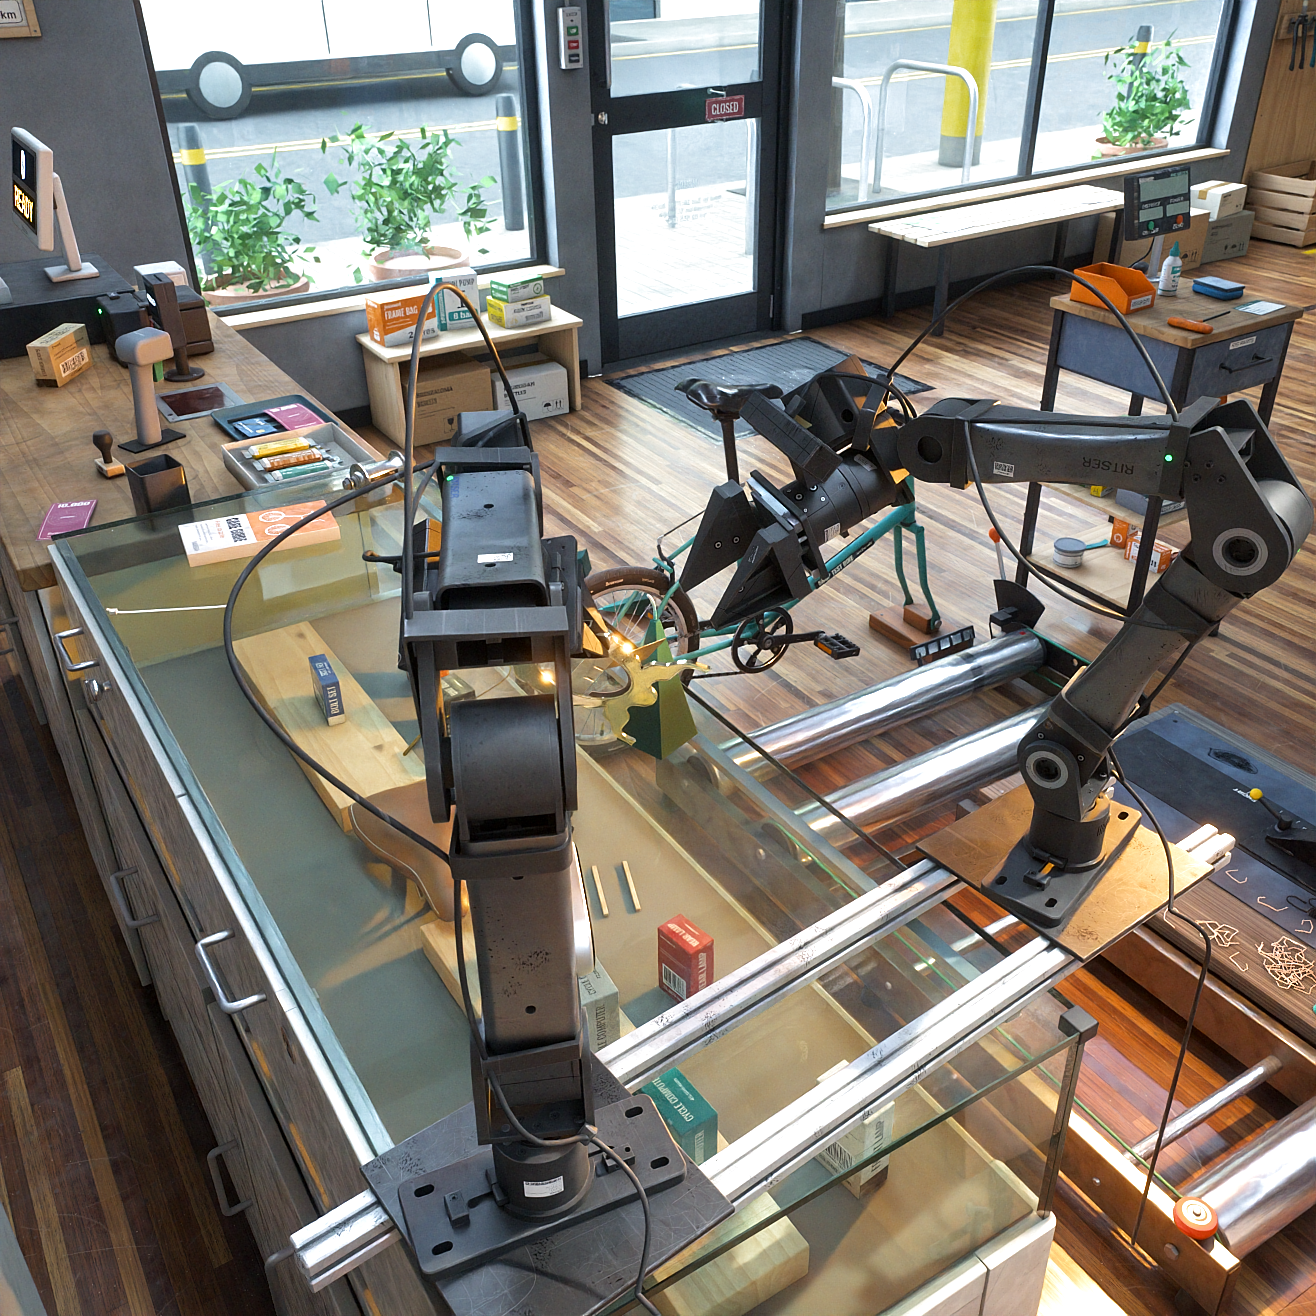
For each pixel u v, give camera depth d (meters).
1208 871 1.179
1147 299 3.123
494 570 0.717
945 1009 1.047
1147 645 1.029
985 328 5.993
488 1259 0.858
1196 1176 2.105
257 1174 1.554
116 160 4.207
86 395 2.572
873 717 2.981
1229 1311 1.914
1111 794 1.326
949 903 1.199
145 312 2.681
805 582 1.107
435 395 4.807
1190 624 0.995
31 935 2.625
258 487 2.082
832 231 5.864
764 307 5.936
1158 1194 1.912
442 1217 0.875
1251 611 3.682
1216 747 2.810
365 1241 0.890
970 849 1.208
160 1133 2.206
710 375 5.487
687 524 4.237
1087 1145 1.990
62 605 1.983
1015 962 1.091
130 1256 2.014
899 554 3.447
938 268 5.776
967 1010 1.046
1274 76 6.988
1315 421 4.917
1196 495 0.943
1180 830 2.570
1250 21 6.740
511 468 0.860
